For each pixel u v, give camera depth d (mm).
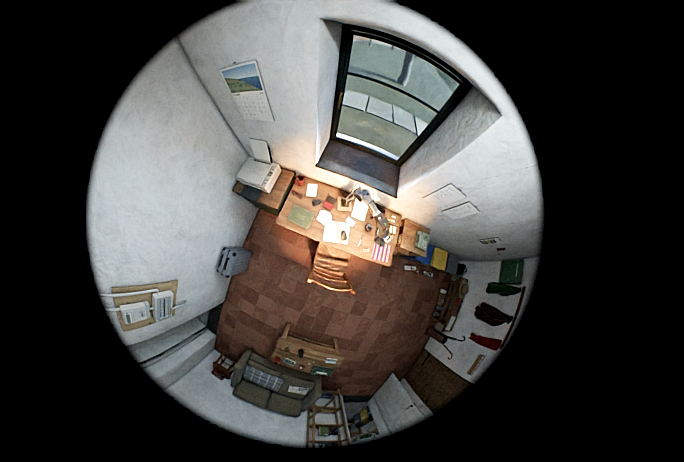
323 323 1619
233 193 1307
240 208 1538
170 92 237
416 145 762
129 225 287
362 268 1818
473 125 231
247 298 1698
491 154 213
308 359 1099
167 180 527
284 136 839
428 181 656
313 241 1920
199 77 335
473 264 1278
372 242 1174
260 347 1477
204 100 499
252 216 1908
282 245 1902
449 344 883
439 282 1697
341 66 456
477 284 1022
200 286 1083
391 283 1749
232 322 1574
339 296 1723
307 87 429
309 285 1766
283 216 1235
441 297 1549
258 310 1655
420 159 727
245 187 1220
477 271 1130
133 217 315
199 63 230
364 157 1084
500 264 665
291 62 312
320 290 1748
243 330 1548
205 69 290
